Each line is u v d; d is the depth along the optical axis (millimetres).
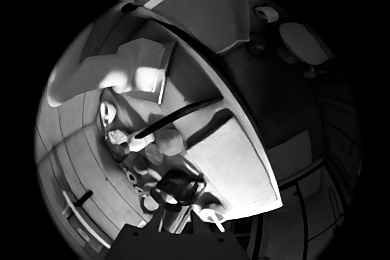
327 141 602
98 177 408
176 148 281
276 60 643
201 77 216
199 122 265
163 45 189
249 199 301
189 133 287
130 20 103
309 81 547
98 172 419
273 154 1064
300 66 529
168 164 364
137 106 310
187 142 301
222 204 364
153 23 157
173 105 268
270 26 331
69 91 61
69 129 273
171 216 337
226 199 346
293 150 945
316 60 194
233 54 788
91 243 117
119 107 344
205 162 294
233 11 155
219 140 254
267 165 247
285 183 1051
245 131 235
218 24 248
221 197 349
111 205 399
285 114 857
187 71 219
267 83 807
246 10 126
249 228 1185
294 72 609
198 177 342
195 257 61
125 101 320
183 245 76
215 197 358
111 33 106
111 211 380
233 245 76
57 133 175
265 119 969
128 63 156
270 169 248
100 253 146
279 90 784
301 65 514
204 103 110
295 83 663
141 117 322
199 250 71
